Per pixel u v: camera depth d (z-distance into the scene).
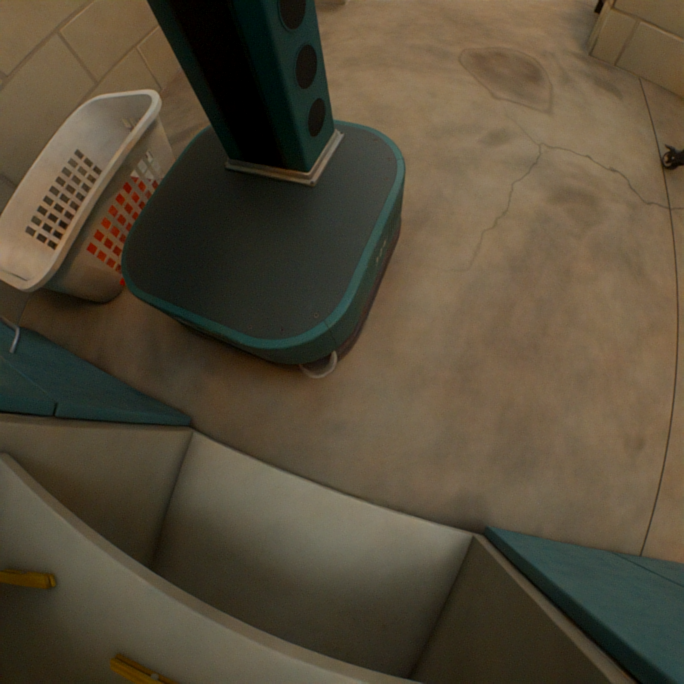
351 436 0.653
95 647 0.156
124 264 0.505
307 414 0.672
